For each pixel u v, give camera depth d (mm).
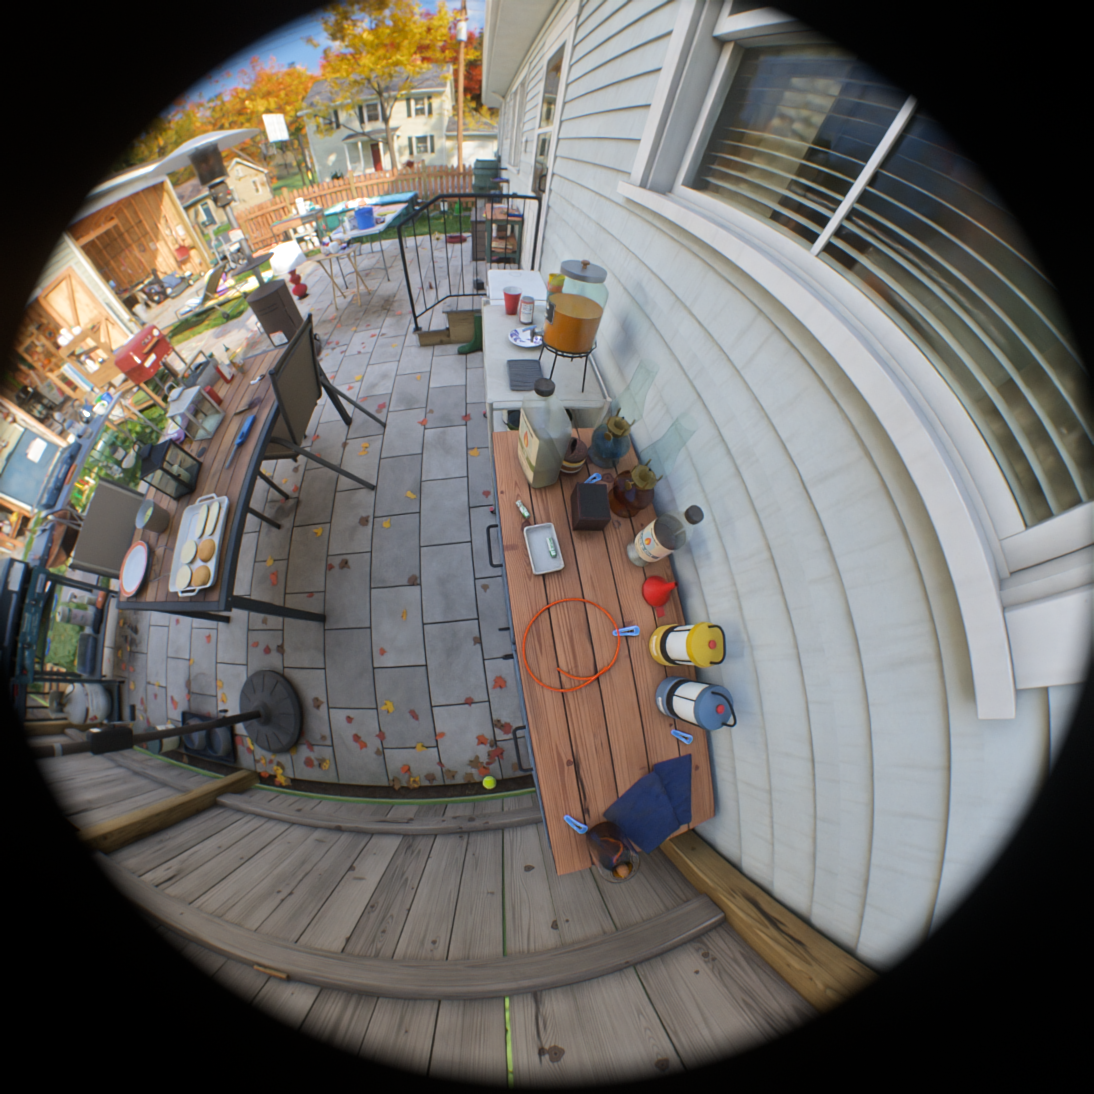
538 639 614
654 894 399
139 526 544
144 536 613
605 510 672
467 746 1183
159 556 610
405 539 1551
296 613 1059
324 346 2131
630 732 552
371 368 2046
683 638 516
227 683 1015
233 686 1021
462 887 491
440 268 2960
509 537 697
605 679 596
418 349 2191
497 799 1057
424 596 1448
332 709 1128
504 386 947
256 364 1047
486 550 1595
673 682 566
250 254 1032
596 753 527
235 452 840
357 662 1253
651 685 601
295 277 2211
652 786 497
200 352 836
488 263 2485
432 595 1457
